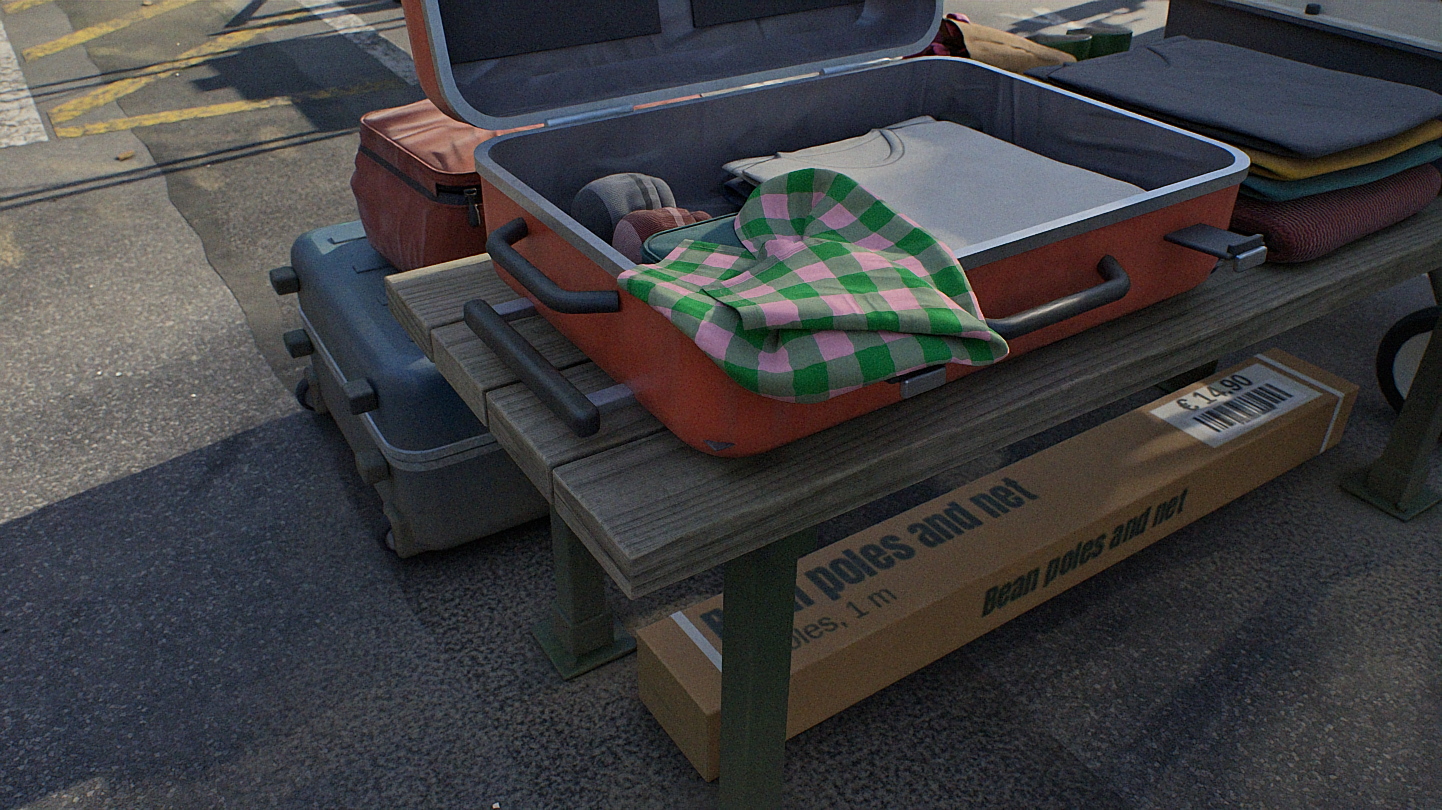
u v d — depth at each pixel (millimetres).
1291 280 971
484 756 1082
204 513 1395
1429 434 1385
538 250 798
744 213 765
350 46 3234
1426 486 1479
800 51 1104
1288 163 948
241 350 1739
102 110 2715
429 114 1306
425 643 1209
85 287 1914
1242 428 1419
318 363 1495
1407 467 1415
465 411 1224
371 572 1306
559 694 1151
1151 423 1425
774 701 866
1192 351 894
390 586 1286
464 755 1083
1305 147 931
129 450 1507
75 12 3523
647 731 1111
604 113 930
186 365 1699
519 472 1304
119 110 2716
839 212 737
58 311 1839
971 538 1225
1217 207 855
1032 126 1045
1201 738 1113
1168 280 864
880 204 728
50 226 2128
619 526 671
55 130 2585
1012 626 1244
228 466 1480
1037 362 845
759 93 1002
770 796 927
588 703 1141
